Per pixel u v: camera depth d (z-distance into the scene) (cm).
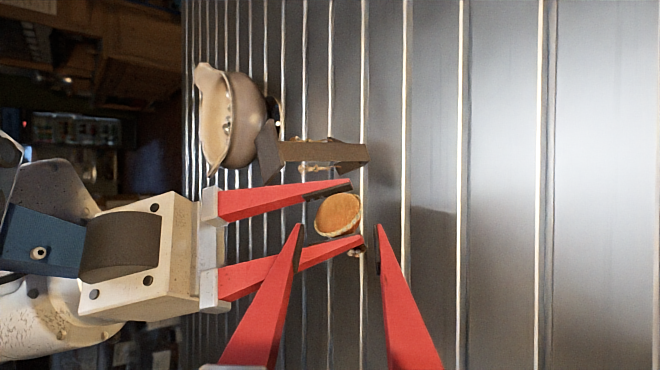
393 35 32.9
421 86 30.3
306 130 46.0
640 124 18.7
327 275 41.5
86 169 885.3
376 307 34.9
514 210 24.0
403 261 32.2
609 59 19.8
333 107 41.4
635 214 18.9
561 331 21.8
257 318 14.5
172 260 20.2
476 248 26.3
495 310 25.1
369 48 35.5
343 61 38.9
